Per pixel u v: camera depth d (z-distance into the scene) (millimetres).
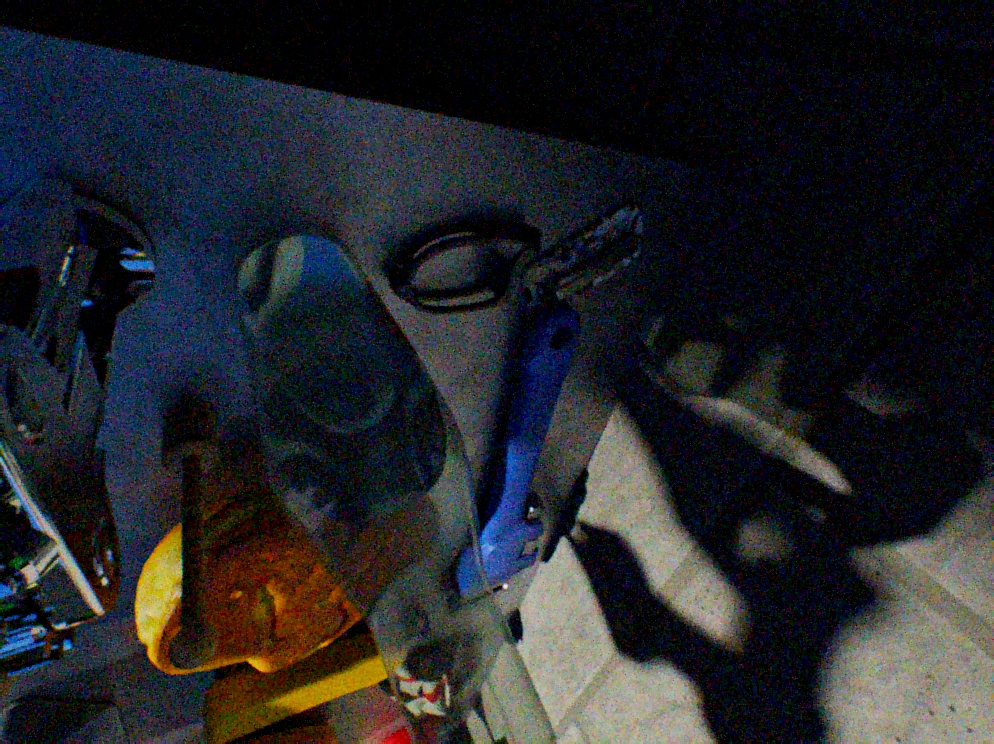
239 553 193
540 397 282
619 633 410
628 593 395
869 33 211
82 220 131
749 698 305
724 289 286
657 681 376
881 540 231
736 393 287
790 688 280
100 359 125
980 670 204
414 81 505
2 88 121
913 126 201
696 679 341
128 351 174
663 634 364
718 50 272
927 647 219
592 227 247
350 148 170
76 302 109
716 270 289
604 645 431
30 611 79
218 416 209
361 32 822
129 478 205
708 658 330
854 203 223
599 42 349
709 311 297
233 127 149
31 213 114
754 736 305
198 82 139
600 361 332
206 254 167
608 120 351
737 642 308
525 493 347
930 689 220
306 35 814
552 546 487
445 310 215
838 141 225
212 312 180
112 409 184
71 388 91
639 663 392
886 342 219
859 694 247
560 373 277
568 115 388
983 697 204
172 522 231
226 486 234
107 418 185
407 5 641
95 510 93
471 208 208
